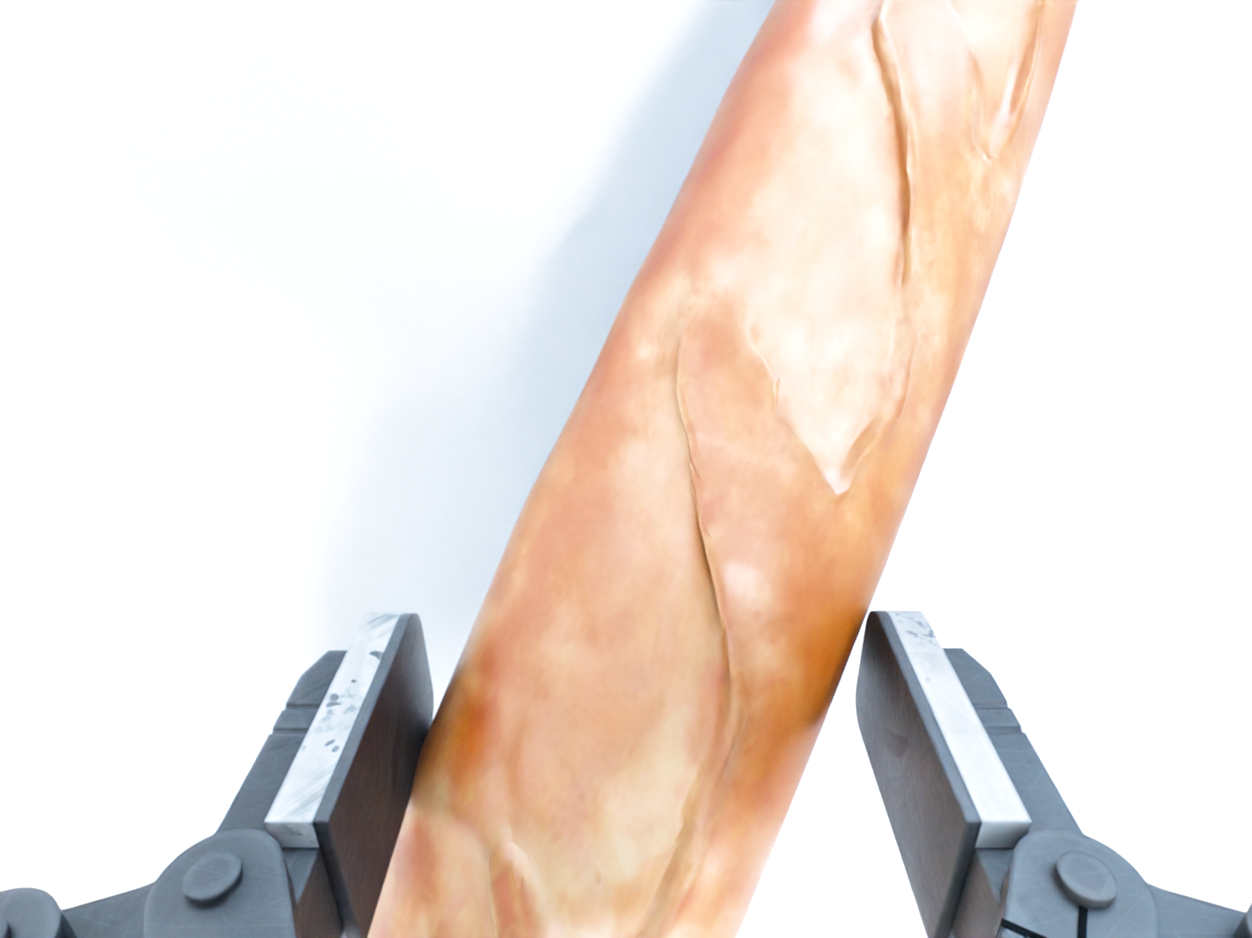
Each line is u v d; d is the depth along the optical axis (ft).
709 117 0.611
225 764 0.727
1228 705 0.635
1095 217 0.595
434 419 0.664
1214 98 0.577
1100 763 0.651
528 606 0.350
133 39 0.644
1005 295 0.609
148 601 0.711
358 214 0.646
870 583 0.363
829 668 0.353
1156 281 0.597
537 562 0.356
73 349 0.685
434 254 0.645
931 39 0.367
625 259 0.631
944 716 0.303
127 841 0.747
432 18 0.620
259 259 0.659
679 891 0.322
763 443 0.338
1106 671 0.641
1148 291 0.599
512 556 0.371
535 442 0.659
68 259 0.675
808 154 0.363
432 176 0.637
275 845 0.254
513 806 0.331
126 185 0.661
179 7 0.637
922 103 0.359
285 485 0.684
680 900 0.324
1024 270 0.605
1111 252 0.597
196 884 0.237
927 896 0.298
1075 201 0.595
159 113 0.650
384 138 0.636
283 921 0.232
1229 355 0.600
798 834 0.684
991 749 0.288
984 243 0.374
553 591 0.346
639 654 0.331
